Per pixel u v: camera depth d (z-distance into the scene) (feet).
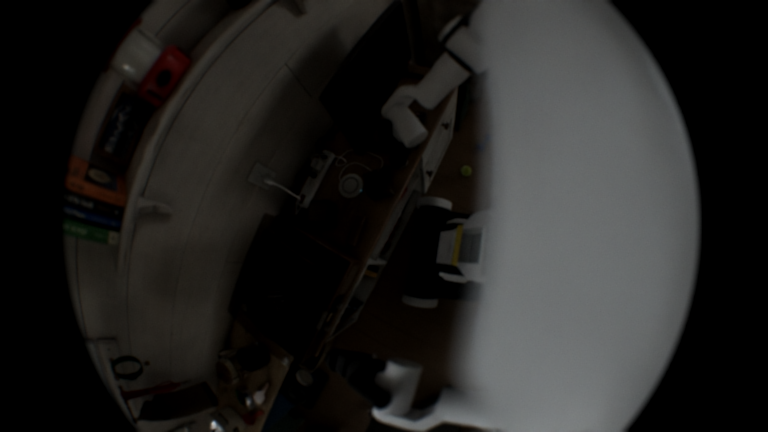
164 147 1.084
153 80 0.532
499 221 0.202
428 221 3.751
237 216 2.204
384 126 1.602
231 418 2.198
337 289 2.209
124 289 0.945
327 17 1.744
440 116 2.678
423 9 2.581
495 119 0.223
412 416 0.947
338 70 1.598
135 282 1.080
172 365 1.581
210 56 0.741
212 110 1.356
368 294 4.224
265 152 2.189
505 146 0.205
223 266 2.245
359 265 2.492
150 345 1.246
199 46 0.791
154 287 1.321
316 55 2.017
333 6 1.680
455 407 0.852
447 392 0.947
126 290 0.969
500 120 0.215
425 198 3.912
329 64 2.277
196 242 1.761
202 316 2.077
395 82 2.585
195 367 2.030
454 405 0.861
